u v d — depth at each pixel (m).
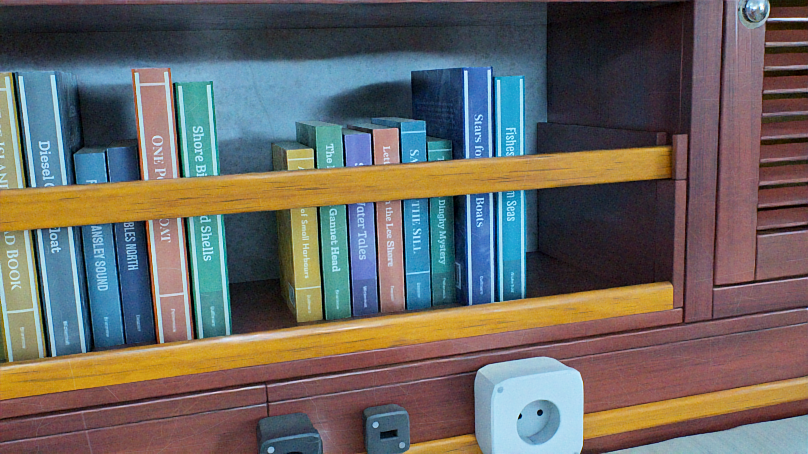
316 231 0.718
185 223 0.734
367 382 0.645
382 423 0.624
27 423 0.572
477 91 0.714
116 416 0.590
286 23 0.772
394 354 0.653
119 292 0.683
